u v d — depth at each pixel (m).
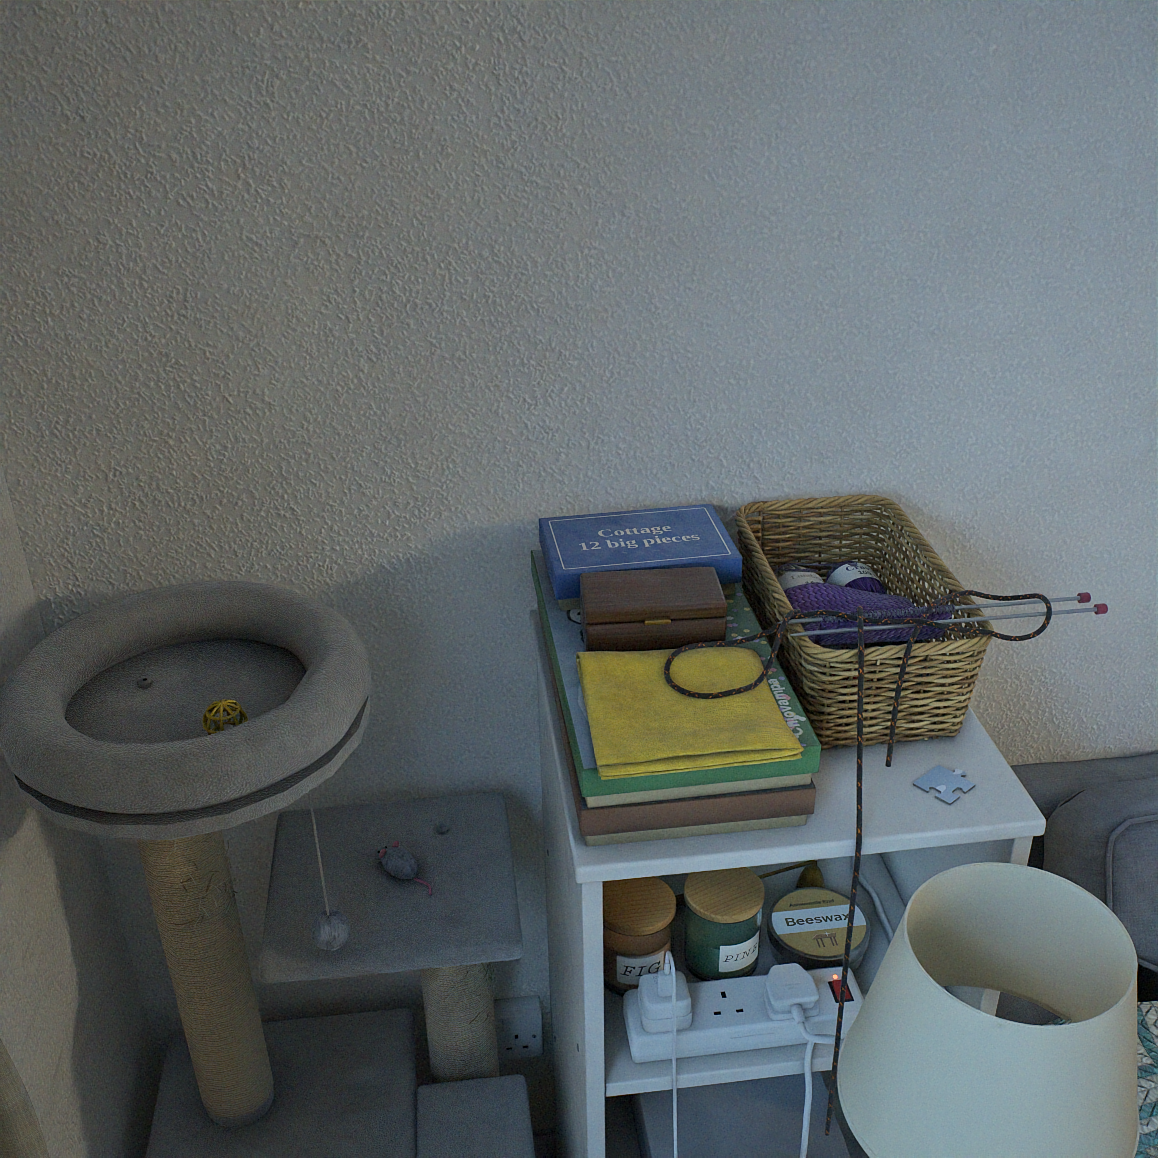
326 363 1.275
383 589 1.406
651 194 1.235
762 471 1.395
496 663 1.471
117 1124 1.494
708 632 1.169
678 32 1.166
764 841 1.077
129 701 1.203
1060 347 1.369
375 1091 1.527
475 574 1.412
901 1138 0.959
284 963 1.258
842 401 1.367
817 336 1.328
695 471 1.385
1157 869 1.362
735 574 1.255
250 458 1.313
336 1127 1.483
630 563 1.240
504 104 1.177
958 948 1.104
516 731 1.521
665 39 1.167
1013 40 1.206
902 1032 0.950
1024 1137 0.908
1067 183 1.281
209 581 1.290
